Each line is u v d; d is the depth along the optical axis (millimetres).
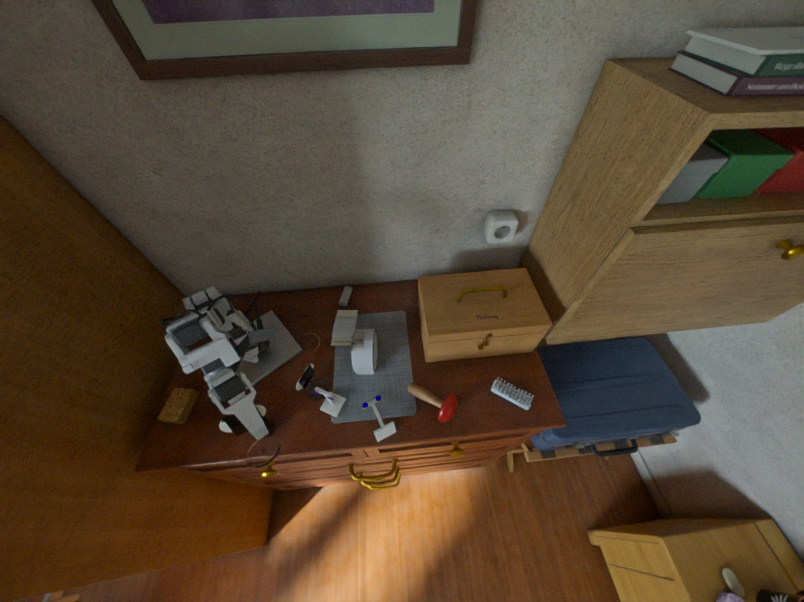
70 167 509
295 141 516
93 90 426
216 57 402
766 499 819
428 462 949
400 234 713
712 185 457
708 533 783
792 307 699
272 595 1043
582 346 1035
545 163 599
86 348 535
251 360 672
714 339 928
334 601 1033
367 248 739
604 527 1153
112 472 561
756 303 661
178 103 452
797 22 442
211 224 635
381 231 699
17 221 446
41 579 434
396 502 1214
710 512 981
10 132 445
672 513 1128
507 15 408
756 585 717
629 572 923
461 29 404
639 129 412
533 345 670
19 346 436
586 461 1299
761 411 817
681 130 354
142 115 459
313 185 587
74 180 528
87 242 552
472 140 546
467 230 724
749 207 461
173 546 689
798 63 325
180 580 1068
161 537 658
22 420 432
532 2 399
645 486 1236
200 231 646
